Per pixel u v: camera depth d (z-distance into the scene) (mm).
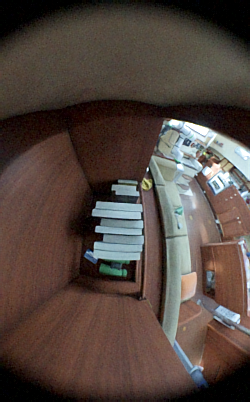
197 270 730
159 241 406
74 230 307
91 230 426
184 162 1353
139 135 194
